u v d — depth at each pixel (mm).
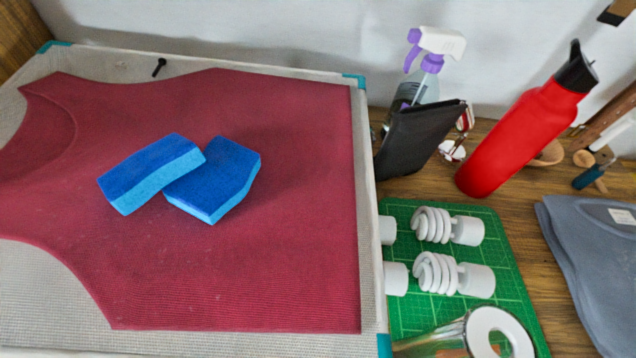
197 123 408
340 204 352
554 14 485
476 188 507
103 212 319
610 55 538
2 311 263
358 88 499
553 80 362
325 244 321
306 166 382
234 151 349
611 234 458
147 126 396
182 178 320
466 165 511
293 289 290
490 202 529
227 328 268
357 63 576
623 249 445
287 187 360
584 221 470
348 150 404
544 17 489
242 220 329
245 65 507
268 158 384
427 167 564
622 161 744
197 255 301
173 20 524
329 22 513
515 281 443
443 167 568
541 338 399
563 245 458
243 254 306
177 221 321
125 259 292
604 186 570
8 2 469
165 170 304
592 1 466
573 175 588
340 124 433
